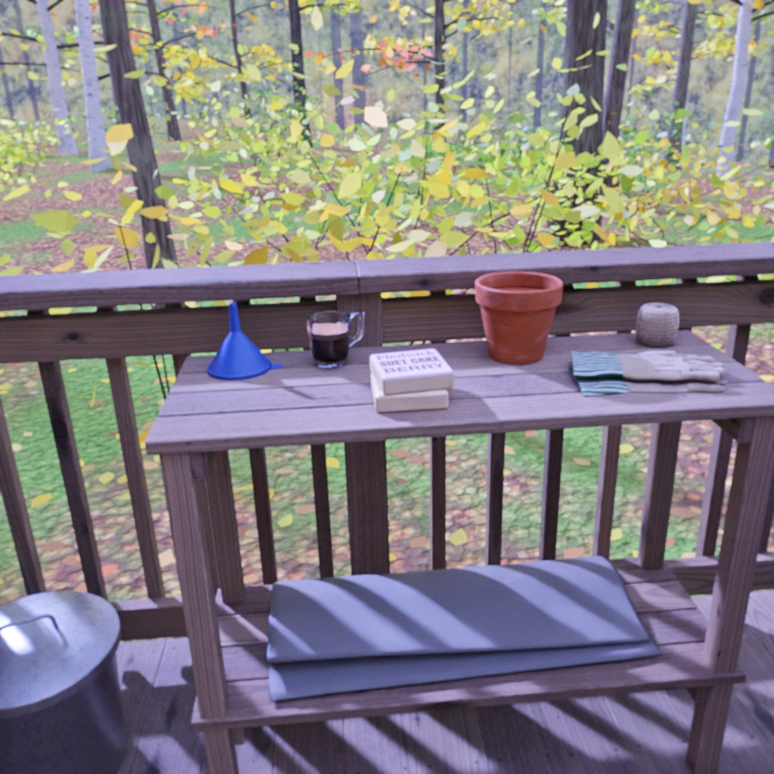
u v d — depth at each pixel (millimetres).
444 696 1332
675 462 1561
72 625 1436
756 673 1713
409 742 1559
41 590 1729
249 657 1436
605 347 1421
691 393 1205
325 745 1557
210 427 1131
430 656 1408
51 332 1466
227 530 1526
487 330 1352
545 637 1425
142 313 1471
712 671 1368
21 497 1651
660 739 1550
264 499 1687
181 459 1114
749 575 1289
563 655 1402
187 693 1702
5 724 1297
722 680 1363
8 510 1641
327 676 1368
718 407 1153
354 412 1169
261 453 1644
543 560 1817
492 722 1602
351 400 1214
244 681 1379
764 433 1186
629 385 1231
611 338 1470
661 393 1208
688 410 1150
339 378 1307
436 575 1590
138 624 1736
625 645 1423
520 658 1397
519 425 1134
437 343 1469
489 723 1600
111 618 1471
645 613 1525
